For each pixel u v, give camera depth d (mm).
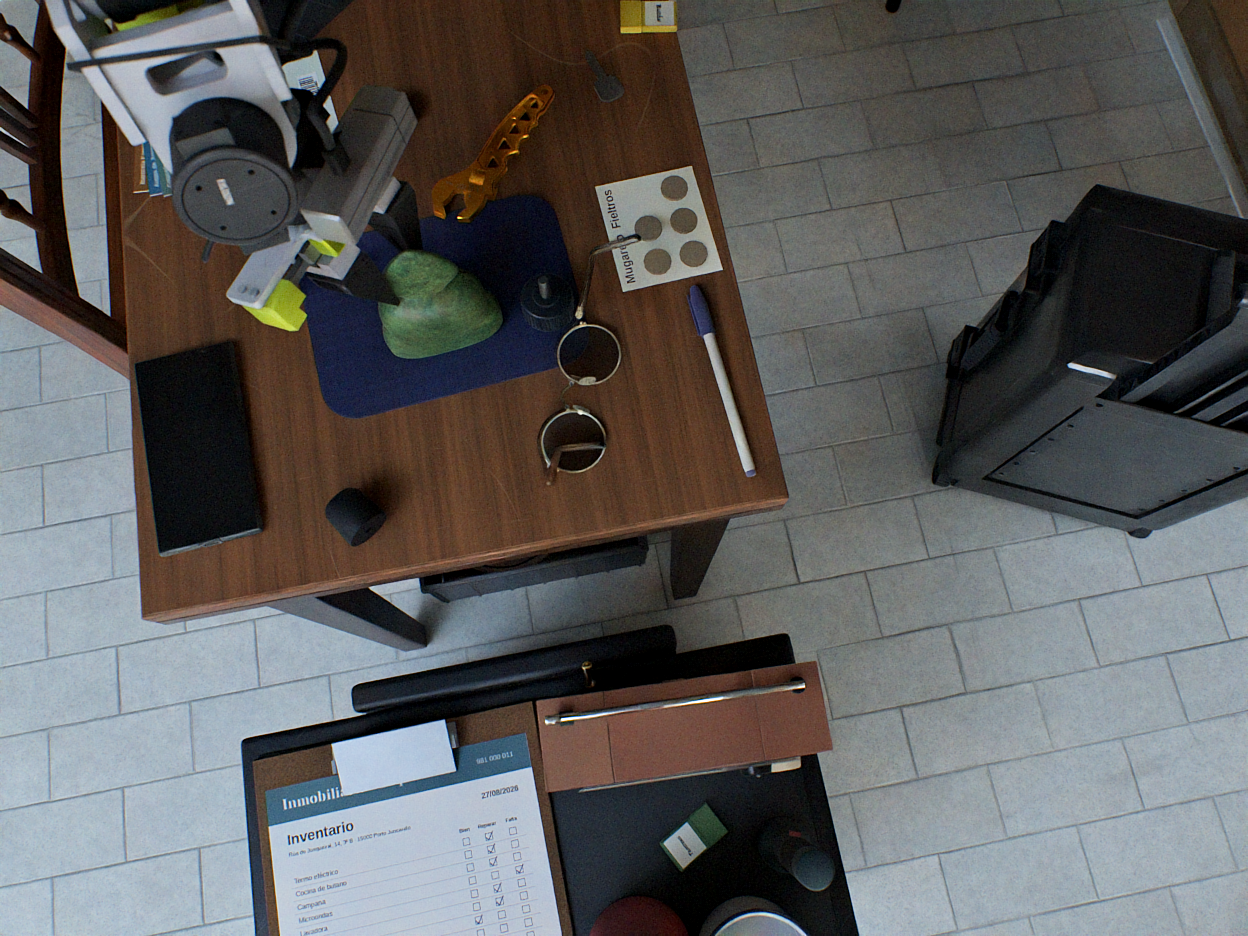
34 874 1326
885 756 1372
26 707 1387
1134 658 1411
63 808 1349
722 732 672
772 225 1604
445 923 741
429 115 794
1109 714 1389
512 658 794
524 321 742
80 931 1306
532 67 807
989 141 1649
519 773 772
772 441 718
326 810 764
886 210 1612
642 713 675
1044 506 1423
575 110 796
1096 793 1359
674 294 750
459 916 743
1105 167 1636
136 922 1310
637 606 1429
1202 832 1345
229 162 448
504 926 741
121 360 1066
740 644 808
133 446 716
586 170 780
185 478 699
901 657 1410
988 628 1422
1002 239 1598
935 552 1453
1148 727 1384
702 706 676
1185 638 1419
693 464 712
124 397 1517
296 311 567
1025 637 1419
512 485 708
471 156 784
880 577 1442
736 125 1657
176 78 467
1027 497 1406
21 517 1464
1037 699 1394
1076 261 1042
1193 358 919
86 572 1441
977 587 1439
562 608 1428
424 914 743
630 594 1434
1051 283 1109
